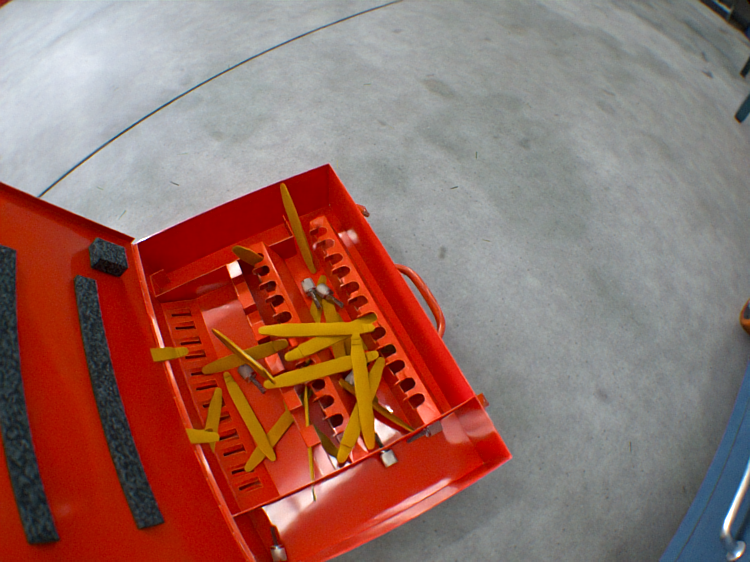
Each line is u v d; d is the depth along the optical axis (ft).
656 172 2.348
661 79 3.038
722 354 1.744
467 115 2.422
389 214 2.042
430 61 2.691
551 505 1.436
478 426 1.433
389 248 1.954
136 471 0.927
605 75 2.873
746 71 3.684
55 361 0.916
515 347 1.753
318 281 1.848
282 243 1.784
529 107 2.517
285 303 1.573
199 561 0.917
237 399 1.575
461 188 2.140
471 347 1.749
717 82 3.356
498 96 2.544
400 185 2.129
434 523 1.414
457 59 2.730
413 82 2.553
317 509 1.421
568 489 1.465
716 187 2.372
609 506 1.417
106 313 1.217
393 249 1.952
